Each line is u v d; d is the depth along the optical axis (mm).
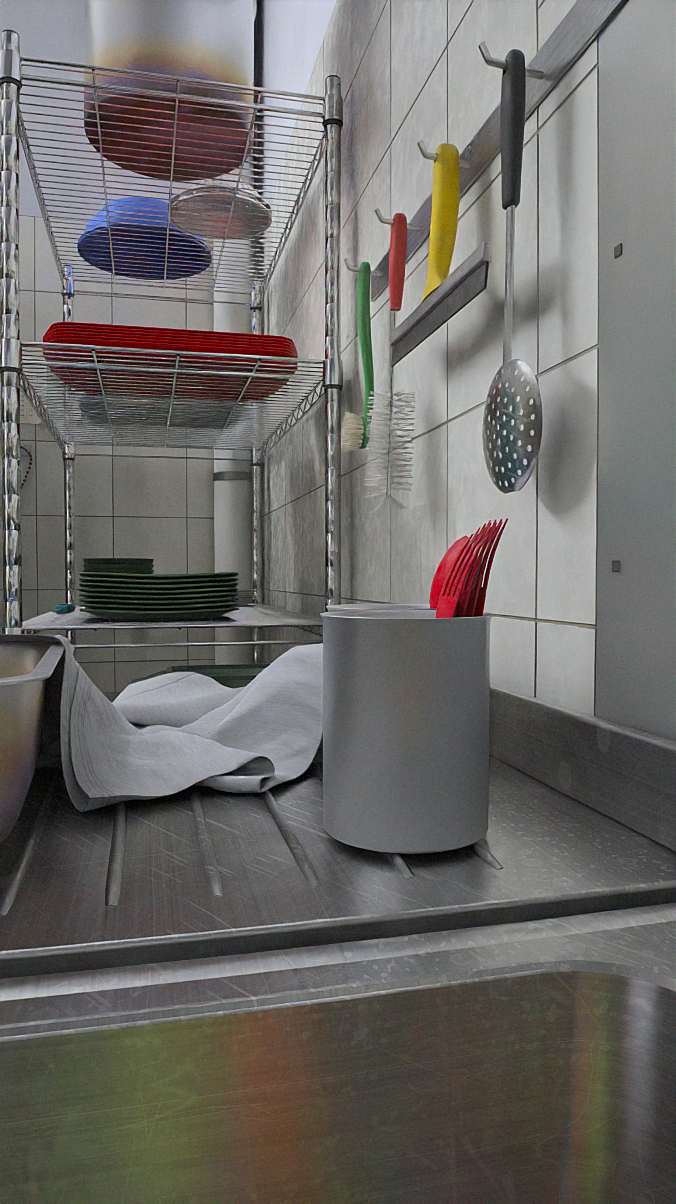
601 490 553
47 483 2113
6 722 419
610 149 534
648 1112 306
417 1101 303
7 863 425
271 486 2006
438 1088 305
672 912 361
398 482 891
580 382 578
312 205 1490
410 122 937
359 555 1185
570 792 552
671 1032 301
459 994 307
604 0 529
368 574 1138
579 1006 317
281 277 1834
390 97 1013
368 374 1031
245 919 357
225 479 2105
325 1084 294
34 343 1101
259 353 1228
